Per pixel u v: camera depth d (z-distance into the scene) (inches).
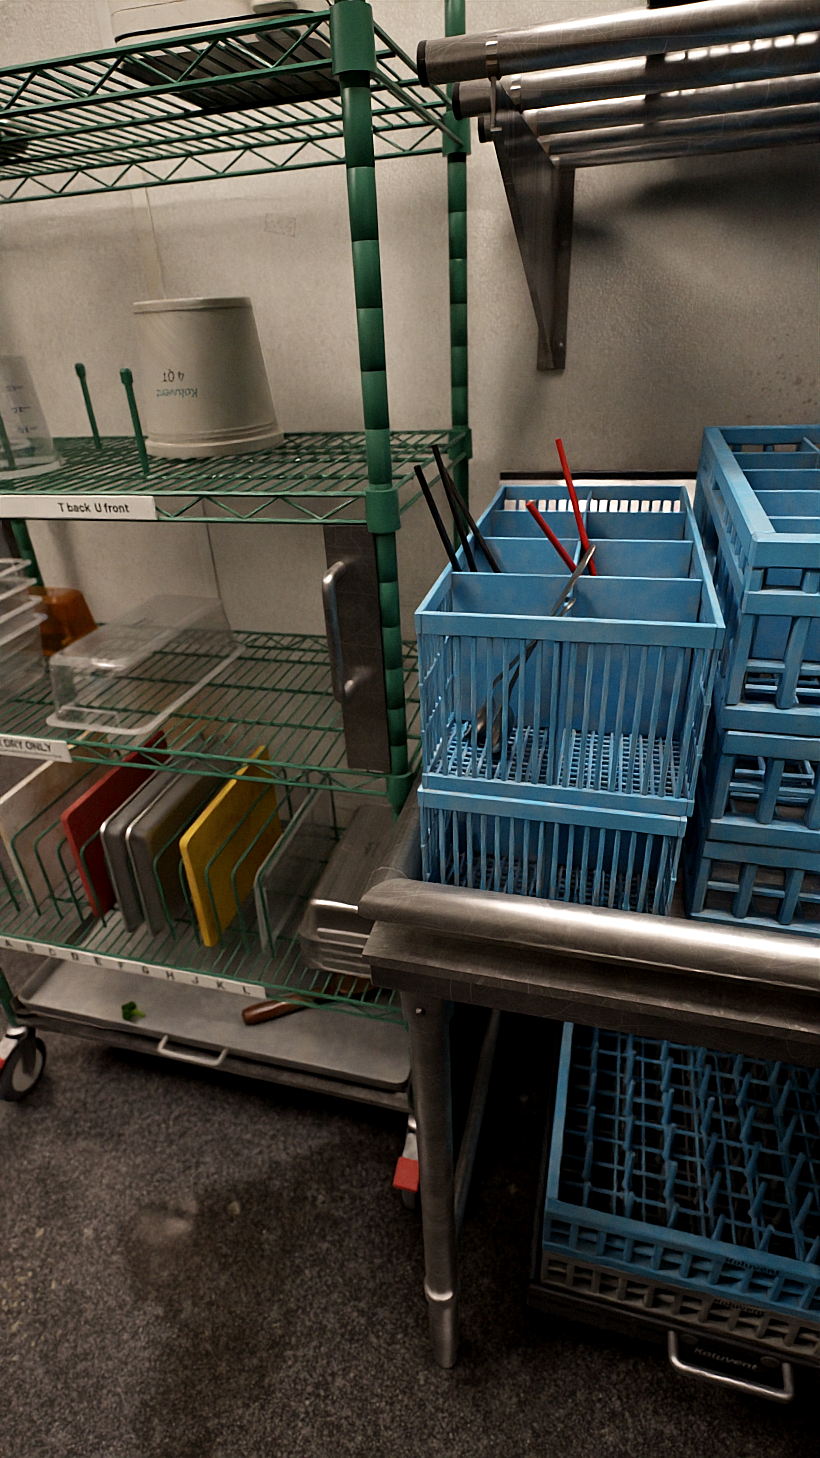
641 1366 42.58
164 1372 43.54
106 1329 45.57
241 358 38.36
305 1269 47.85
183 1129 56.61
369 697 34.00
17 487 34.65
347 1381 42.71
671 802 21.42
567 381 41.95
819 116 29.05
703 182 36.11
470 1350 43.66
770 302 37.71
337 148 39.45
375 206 24.82
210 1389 42.73
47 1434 41.38
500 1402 41.52
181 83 24.30
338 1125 56.22
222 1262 48.47
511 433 44.10
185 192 42.45
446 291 41.37
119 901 49.25
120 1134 56.54
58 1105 58.94
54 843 55.37
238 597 54.77
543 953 25.06
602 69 23.08
